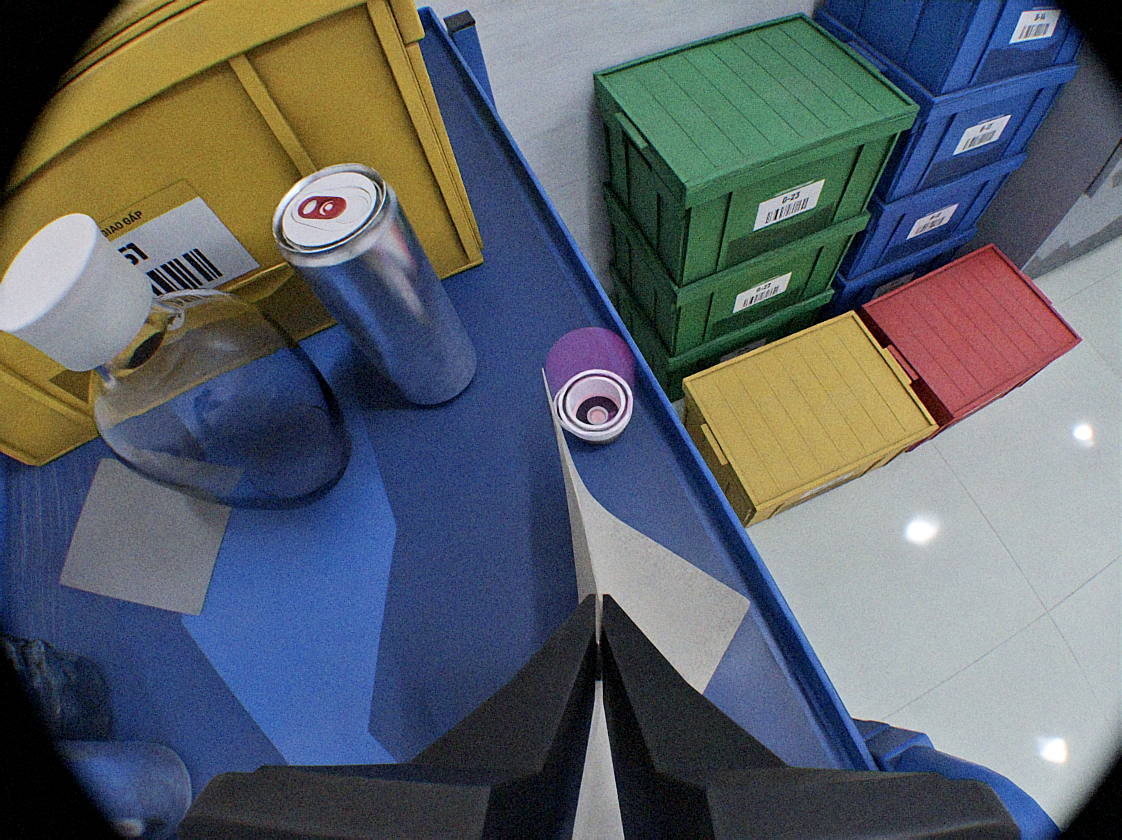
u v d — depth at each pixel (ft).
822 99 2.513
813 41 2.728
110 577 1.035
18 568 1.062
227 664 0.949
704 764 0.208
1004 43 2.284
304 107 0.821
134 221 0.834
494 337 1.200
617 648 0.308
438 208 1.105
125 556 1.052
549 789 0.222
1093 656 3.256
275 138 0.841
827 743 0.821
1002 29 2.194
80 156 0.702
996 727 3.172
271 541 1.045
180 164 0.799
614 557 0.969
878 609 3.572
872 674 3.406
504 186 1.397
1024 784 2.992
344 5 0.690
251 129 0.810
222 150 0.815
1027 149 3.406
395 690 0.912
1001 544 3.657
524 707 0.249
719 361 4.052
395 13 0.772
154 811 0.744
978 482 3.861
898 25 2.444
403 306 0.849
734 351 4.009
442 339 0.975
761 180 2.510
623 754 0.279
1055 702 3.177
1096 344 4.236
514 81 2.640
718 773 0.190
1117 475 3.757
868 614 3.566
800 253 3.142
